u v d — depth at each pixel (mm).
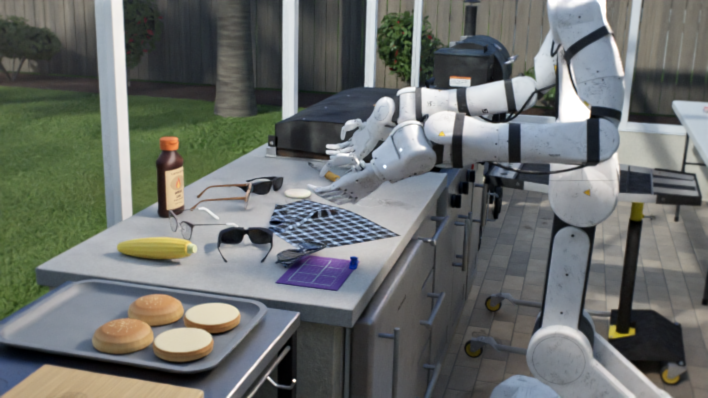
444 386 3180
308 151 2796
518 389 2391
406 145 1710
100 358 1339
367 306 1754
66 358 1377
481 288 4157
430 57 8993
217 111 8500
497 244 4821
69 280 1757
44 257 4404
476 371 3305
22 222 4952
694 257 4691
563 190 1943
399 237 2030
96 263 1805
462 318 3798
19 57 10365
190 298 1600
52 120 8032
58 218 5066
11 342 1383
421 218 2265
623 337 3374
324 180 2541
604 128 1645
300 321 1659
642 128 5885
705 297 4010
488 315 3838
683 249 4821
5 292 3906
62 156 6602
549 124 1687
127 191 2274
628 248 3343
